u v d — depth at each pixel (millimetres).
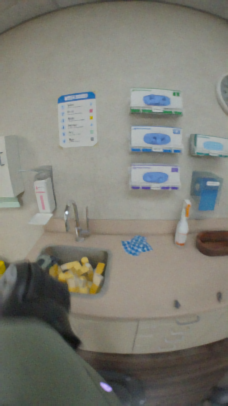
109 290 609
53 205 920
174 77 644
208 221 923
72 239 951
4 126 788
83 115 758
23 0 227
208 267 677
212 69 587
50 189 879
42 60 625
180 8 405
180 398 388
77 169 875
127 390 506
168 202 914
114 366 759
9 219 1051
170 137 693
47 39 561
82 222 981
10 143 759
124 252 839
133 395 476
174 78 646
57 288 209
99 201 941
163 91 611
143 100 637
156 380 604
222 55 530
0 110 746
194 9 384
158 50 584
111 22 515
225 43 480
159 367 717
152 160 830
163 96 607
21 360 60
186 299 531
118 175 874
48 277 213
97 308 524
